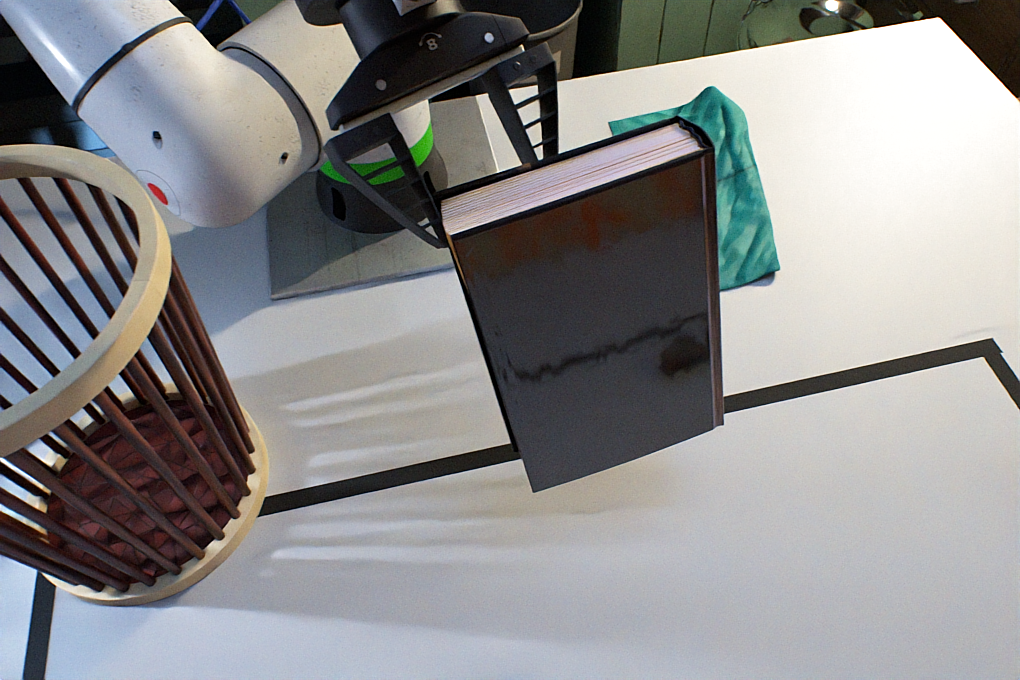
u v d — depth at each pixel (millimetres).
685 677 600
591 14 2049
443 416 744
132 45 603
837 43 1054
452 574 655
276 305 833
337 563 665
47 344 816
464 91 2234
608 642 617
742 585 638
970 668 594
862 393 738
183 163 630
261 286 849
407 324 810
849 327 782
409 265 845
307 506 696
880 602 625
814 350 768
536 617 631
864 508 672
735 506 678
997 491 675
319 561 666
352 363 784
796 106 982
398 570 659
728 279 822
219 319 825
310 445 732
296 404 759
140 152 631
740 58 1044
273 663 619
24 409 412
